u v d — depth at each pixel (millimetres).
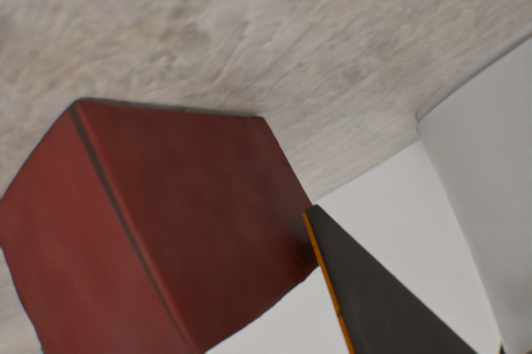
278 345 718
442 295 634
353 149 340
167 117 92
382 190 667
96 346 76
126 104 86
